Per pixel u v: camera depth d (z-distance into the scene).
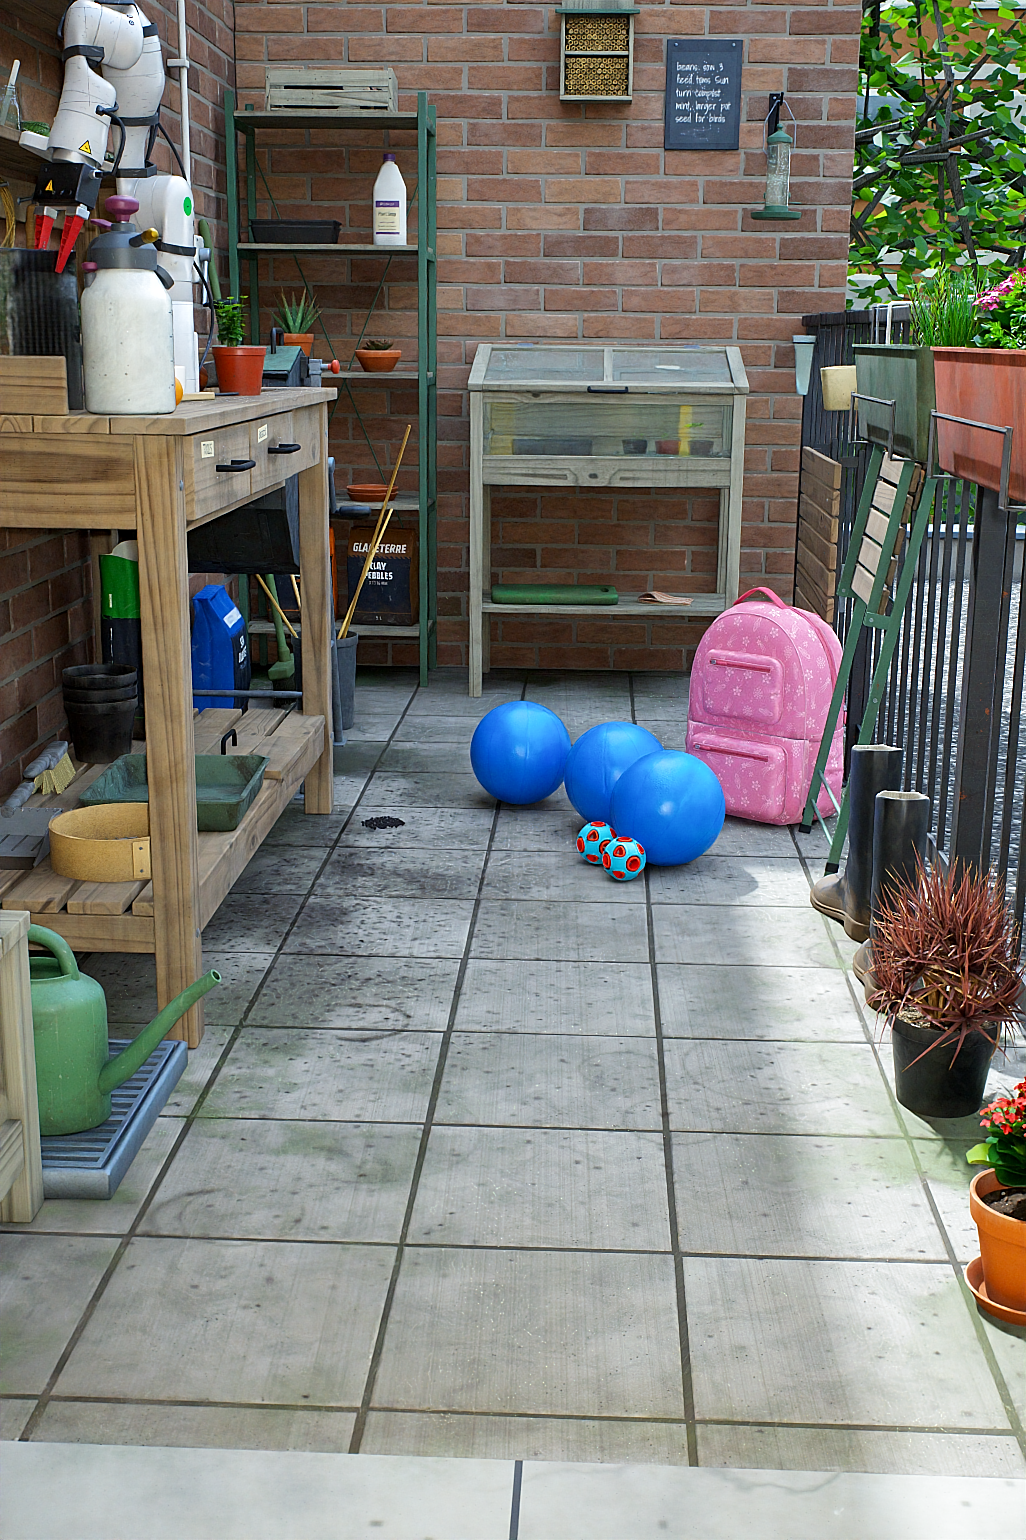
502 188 4.963
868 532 3.351
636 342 5.053
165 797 2.377
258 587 5.241
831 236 4.956
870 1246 1.953
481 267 5.019
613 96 4.808
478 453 4.708
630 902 3.136
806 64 4.849
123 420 2.244
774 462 5.117
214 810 2.750
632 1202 2.049
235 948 2.875
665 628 5.252
